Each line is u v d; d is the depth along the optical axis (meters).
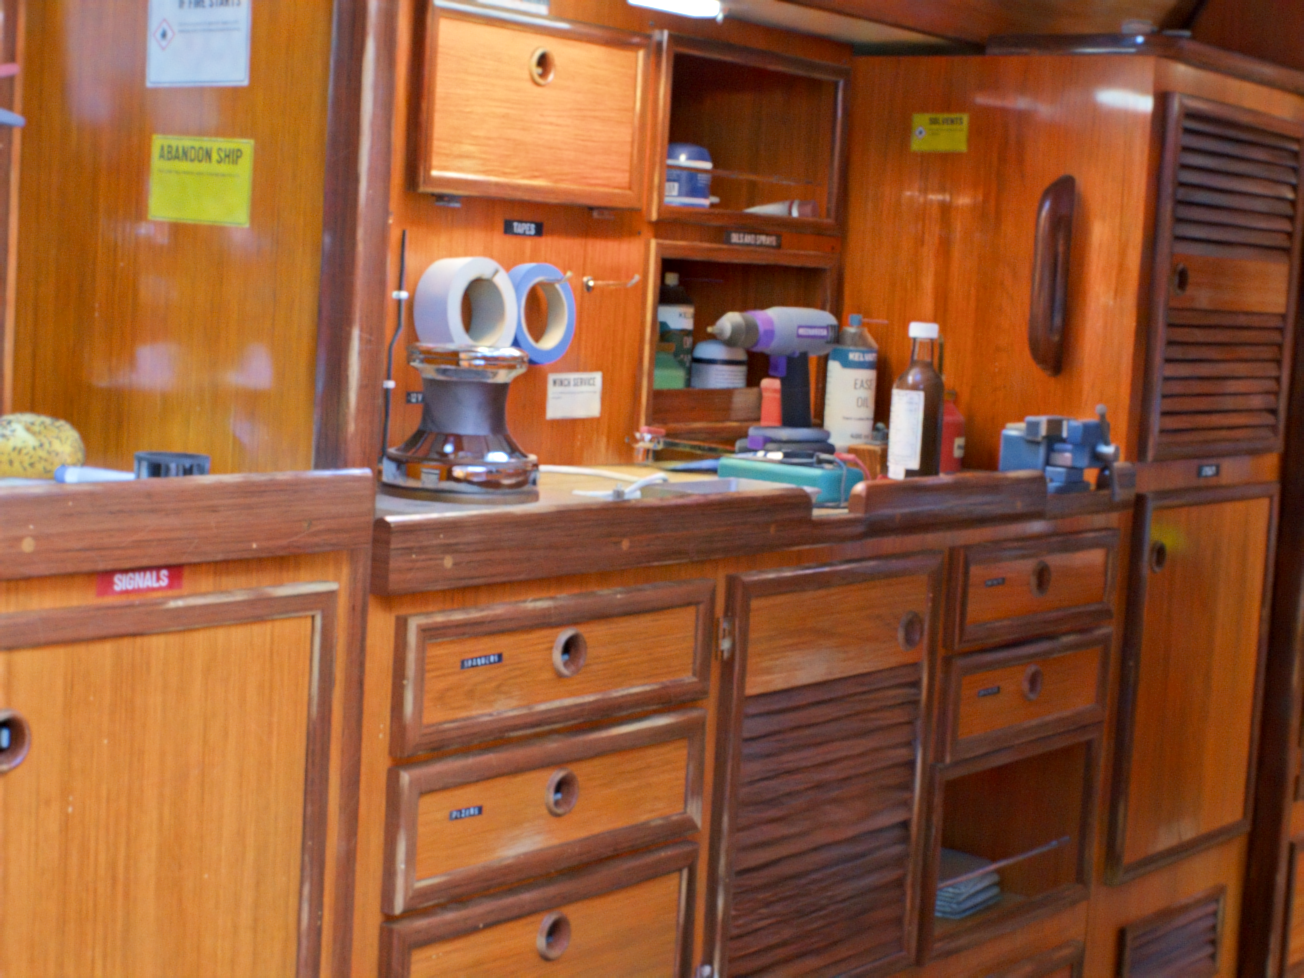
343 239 1.834
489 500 2.130
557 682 2.062
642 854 2.202
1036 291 2.981
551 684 2.056
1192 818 3.255
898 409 2.713
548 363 2.729
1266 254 3.267
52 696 1.608
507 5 2.605
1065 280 3.014
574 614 2.060
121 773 1.665
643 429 2.817
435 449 2.142
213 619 1.713
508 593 2.015
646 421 2.872
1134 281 2.966
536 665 2.036
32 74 2.057
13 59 2.035
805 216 3.166
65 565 1.596
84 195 2.022
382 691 1.899
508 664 2.005
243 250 1.911
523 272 2.626
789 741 2.385
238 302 1.917
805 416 2.868
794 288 3.247
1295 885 3.552
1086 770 2.982
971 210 3.098
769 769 2.358
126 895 1.681
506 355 2.142
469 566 1.939
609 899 2.159
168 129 1.957
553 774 2.070
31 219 2.065
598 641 2.104
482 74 2.564
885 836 2.566
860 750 2.497
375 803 1.906
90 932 1.657
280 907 1.810
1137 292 2.965
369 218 1.829
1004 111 3.064
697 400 3.000
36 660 1.593
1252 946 3.475
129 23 1.980
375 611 1.882
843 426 3.124
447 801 1.958
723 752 2.289
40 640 1.586
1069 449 2.843
